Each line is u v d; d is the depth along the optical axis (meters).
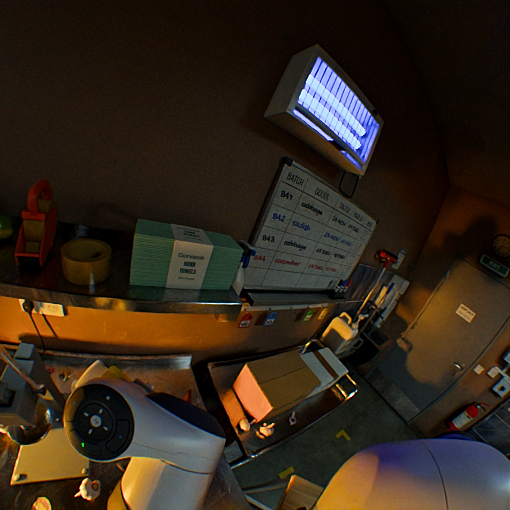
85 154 0.311
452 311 1.471
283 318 1.010
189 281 0.394
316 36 0.361
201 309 0.386
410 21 0.336
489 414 0.781
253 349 1.039
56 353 0.444
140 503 0.074
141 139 0.365
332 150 0.518
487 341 1.058
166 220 0.499
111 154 0.346
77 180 0.329
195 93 0.361
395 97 0.616
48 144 0.246
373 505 0.061
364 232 0.956
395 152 0.801
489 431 0.723
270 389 0.634
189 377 0.716
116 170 0.371
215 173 0.498
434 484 0.055
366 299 1.341
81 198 0.354
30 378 0.180
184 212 0.513
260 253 0.691
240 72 0.371
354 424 1.463
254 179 0.559
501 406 0.717
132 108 0.314
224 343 0.888
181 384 0.668
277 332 1.059
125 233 0.454
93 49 0.187
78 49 0.171
